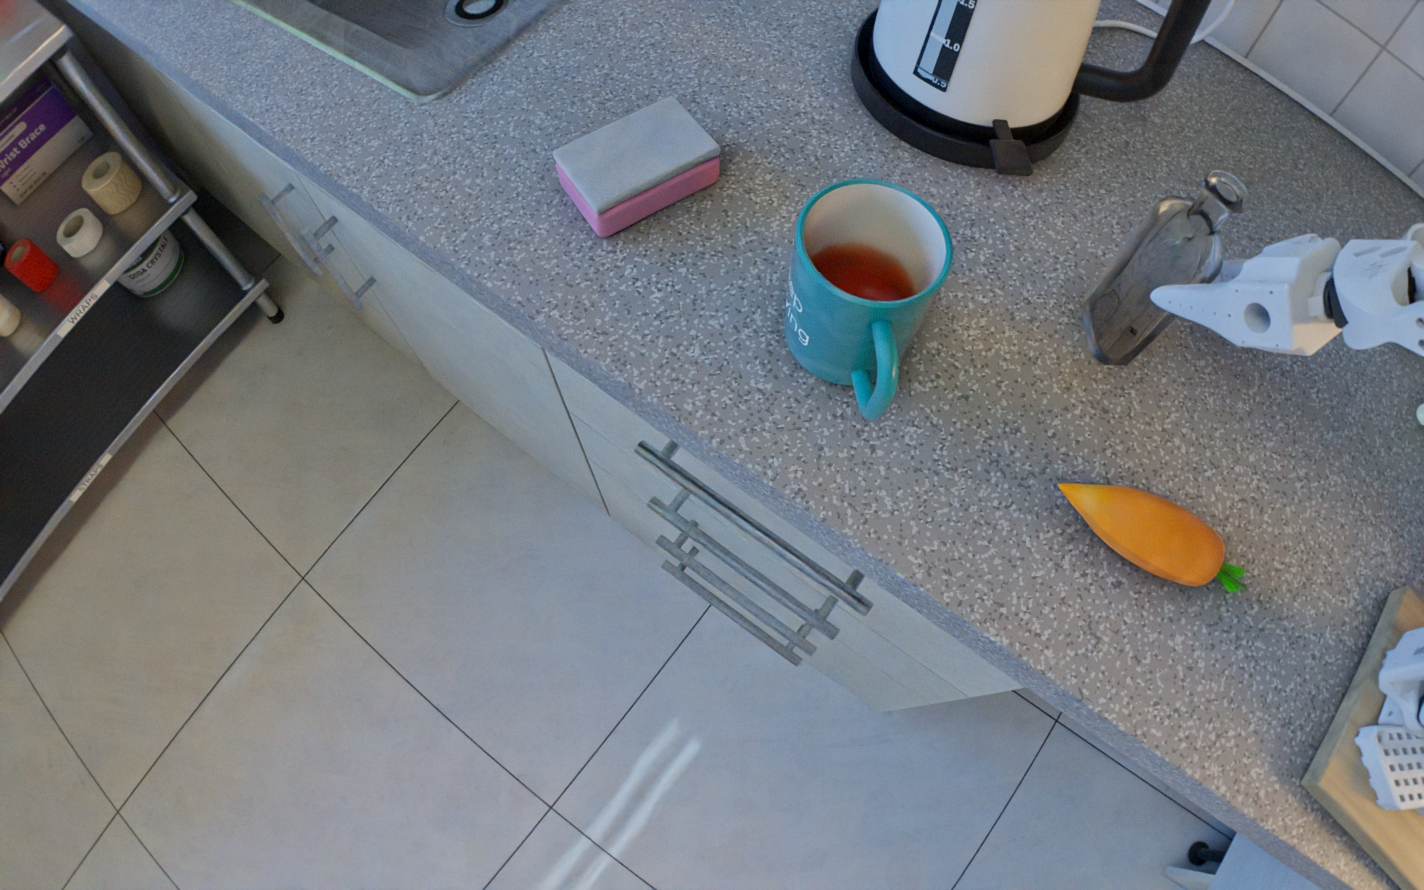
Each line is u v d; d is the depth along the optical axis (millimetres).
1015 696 1189
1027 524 418
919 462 434
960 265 487
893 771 1149
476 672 1217
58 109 1085
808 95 548
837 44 572
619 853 1104
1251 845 889
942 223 383
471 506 1330
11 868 1025
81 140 1165
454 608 1259
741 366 459
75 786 1106
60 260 1062
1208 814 1088
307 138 543
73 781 1109
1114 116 547
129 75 1051
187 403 1416
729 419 446
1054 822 1103
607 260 490
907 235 416
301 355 1454
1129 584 403
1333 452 432
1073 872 1068
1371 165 541
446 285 716
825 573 514
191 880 1056
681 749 1169
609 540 1305
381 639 1237
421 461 1364
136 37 618
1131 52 580
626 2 595
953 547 414
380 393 1418
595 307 476
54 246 1076
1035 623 396
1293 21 515
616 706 1196
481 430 1387
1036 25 419
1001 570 408
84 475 1206
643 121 491
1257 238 501
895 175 517
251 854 1083
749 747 1169
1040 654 389
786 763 1158
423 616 1253
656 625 1248
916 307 371
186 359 1299
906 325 388
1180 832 1080
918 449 437
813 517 426
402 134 539
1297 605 393
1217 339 466
